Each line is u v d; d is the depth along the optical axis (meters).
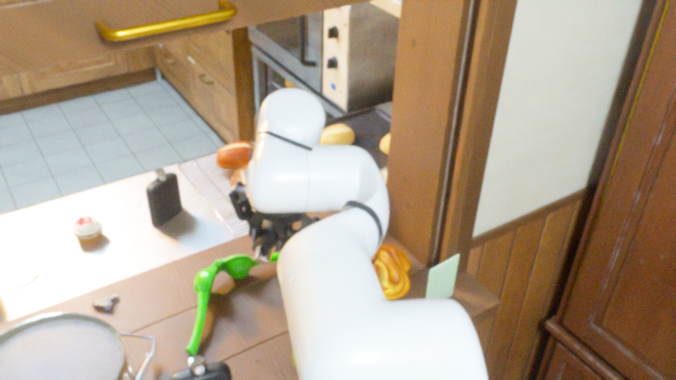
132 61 3.878
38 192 3.089
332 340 0.469
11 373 0.987
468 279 1.292
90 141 3.476
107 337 1.056
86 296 1.230
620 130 1.324
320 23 2.045
